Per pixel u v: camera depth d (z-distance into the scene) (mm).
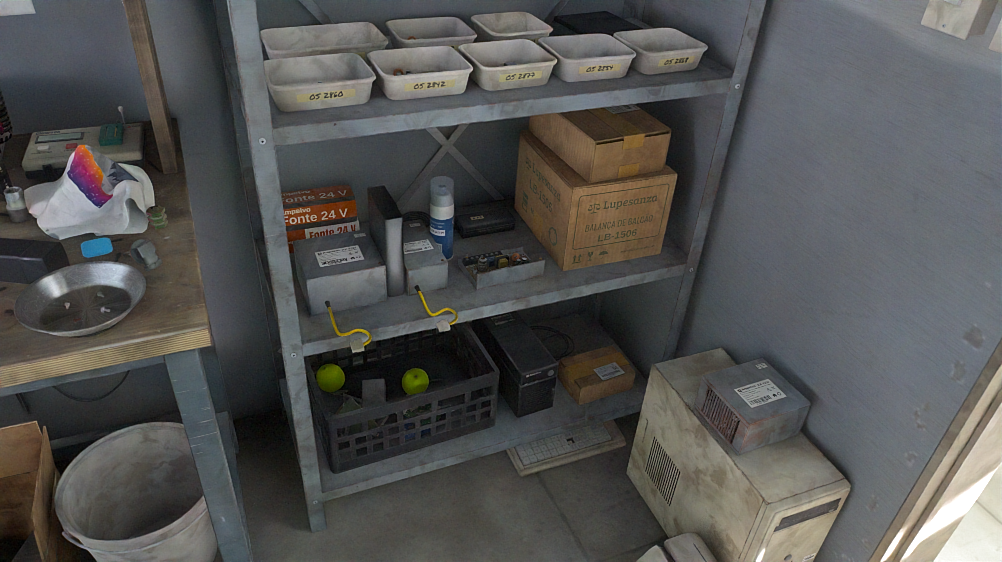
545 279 1524
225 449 1610
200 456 1015
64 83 1297
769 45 1360
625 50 1330
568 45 1372
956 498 1312
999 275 1035
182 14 1308
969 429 1151
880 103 1163
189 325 868
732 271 1582
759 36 1379
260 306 1719
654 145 1471
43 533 1327
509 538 1635
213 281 1634
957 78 1038
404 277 1446
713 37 1498
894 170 1162
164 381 1733
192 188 1496
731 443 1391
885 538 1323
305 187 1592
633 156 1464
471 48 1301
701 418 1454
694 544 1424
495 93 1231
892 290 1208
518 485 1756
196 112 1414
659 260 1605
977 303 1074
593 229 1515
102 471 1489
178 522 1334
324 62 1215
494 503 1710
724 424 1426
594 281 1527
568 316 2108
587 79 1297
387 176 1655
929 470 1208
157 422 1518
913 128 1117
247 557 1173
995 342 1059
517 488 1749
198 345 876
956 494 1300
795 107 1329
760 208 1465
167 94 1375
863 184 1223
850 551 1409
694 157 1631
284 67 1193
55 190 1063
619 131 1443
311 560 1565
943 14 1000
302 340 1329
